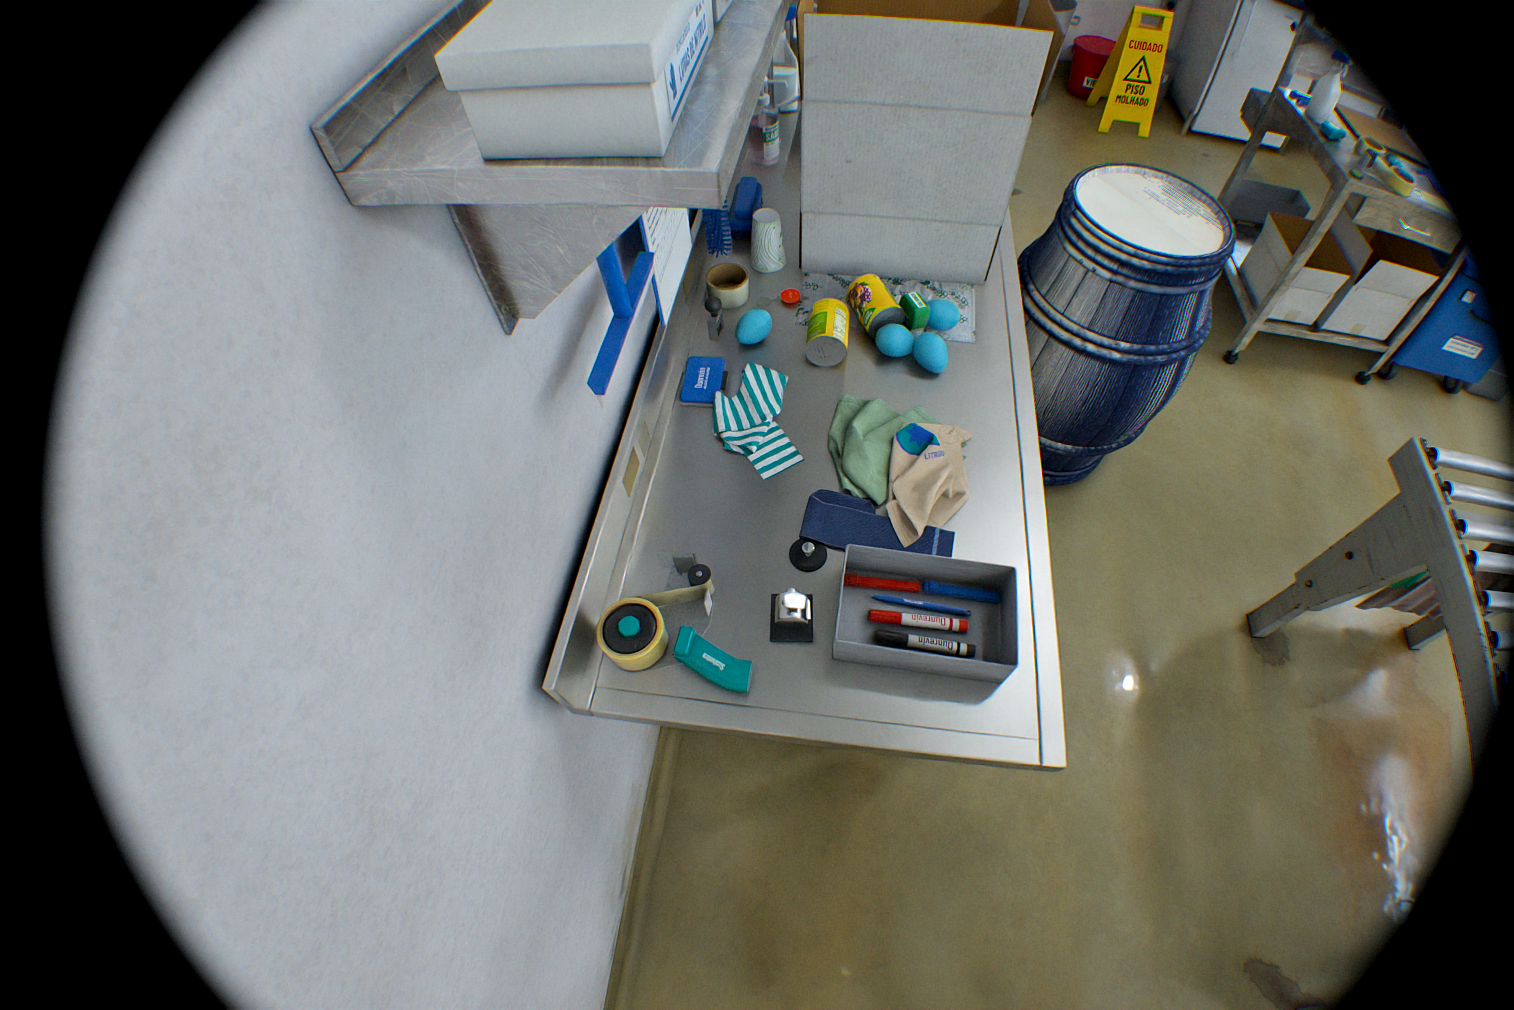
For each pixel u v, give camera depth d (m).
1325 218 1.722
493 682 0.705
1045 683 0.872
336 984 0.451
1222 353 2.306
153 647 0.302
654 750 1.498
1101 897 1.403
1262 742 1.571
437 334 0.541
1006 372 1.178
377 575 0.496
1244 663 1.685
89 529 0.258
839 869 1.455
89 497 0.257
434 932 0.603
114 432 0.269
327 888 0.448
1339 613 1.752
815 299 1.286
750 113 0.447
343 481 0.448
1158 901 1.390
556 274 0.600
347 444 0.448
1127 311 1.383
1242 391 2.206
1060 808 1.512
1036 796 1.528
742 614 0.936
